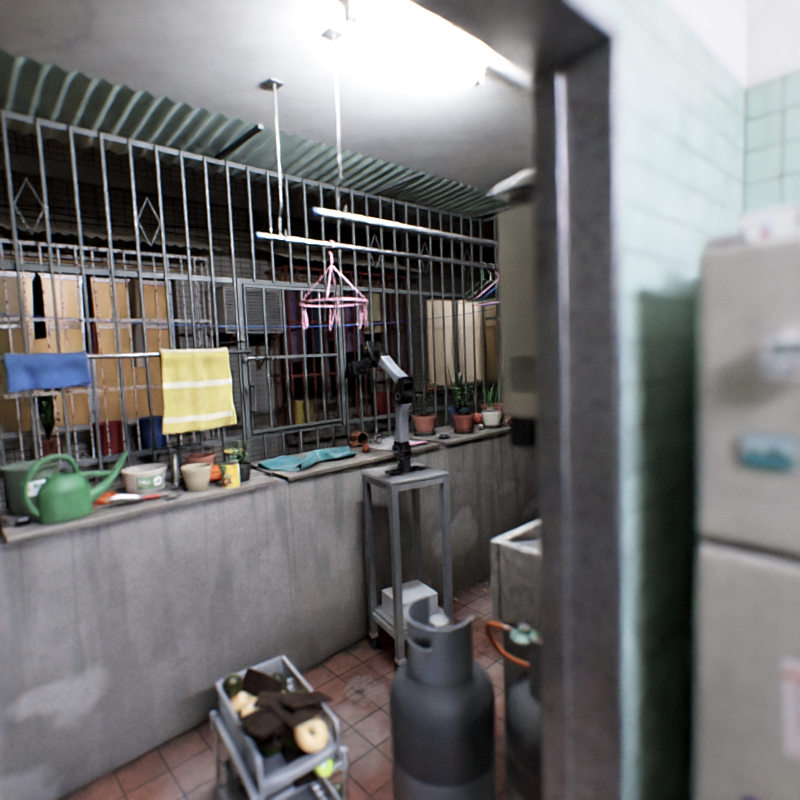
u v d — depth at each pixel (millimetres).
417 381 6625
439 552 3128
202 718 2164
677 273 1056
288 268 5306
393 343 6322
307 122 2357
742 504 797
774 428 758
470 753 1431
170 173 4491
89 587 1862
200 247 4101
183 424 2224
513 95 2182
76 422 4165
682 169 1055
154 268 4031
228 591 2222
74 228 3948
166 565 2042
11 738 1722
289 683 1843
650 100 938
